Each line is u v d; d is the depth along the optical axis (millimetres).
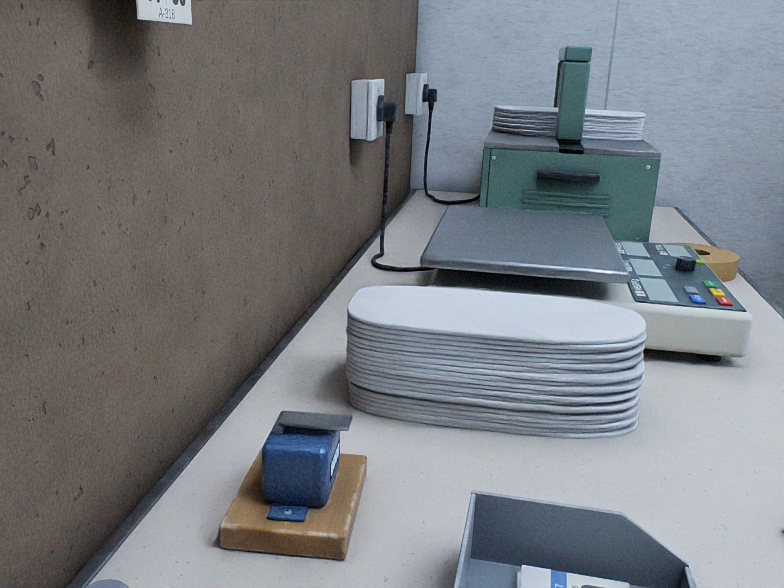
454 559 467
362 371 637
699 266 925
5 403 380
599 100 1645
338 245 1087
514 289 809
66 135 411
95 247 449
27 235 385
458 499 531
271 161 757
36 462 410
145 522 490
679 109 1623
